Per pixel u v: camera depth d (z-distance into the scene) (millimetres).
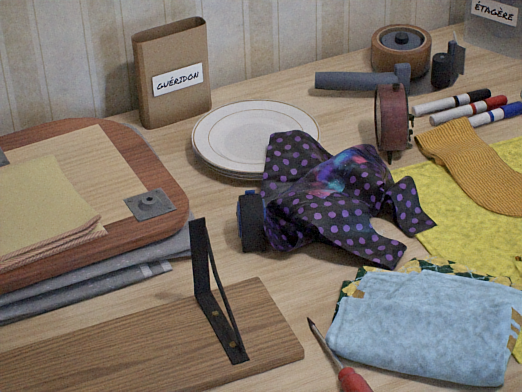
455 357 1413
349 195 1656
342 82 1905
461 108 1869
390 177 1730
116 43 1866
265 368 1454
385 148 1771
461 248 1624
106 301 1567
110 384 1425
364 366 1461
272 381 1446
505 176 1742
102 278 1580
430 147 1804
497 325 1409
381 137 1748
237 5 1922
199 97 1887
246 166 1745
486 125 1862
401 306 1457
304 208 1604
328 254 1629
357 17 2040
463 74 1971
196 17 1839
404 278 1505
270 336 1481
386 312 1462
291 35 2002
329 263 1614
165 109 1867
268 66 2018
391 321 1454
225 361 1450
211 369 1440
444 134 1819
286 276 1596
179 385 1420
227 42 1955
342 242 1592
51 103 1877
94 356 1463
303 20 1995
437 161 1770
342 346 1454
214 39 1940
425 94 1936
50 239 1557
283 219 1647
